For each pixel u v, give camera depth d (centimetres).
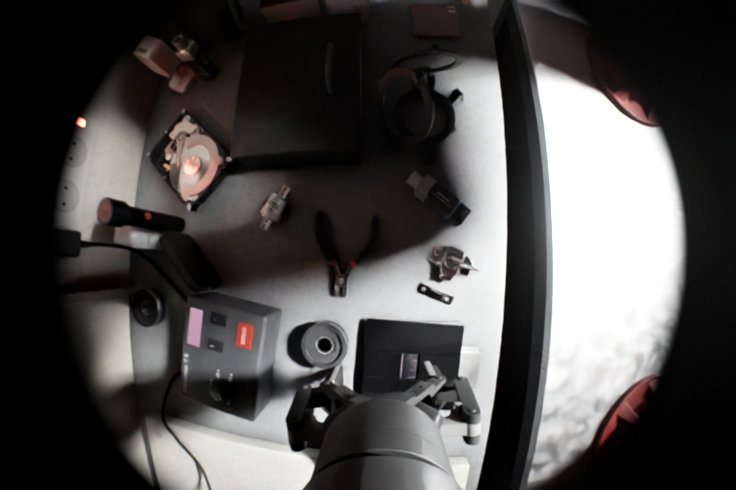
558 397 29.4
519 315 109.6
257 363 28.9
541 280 32.9
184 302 35.4
